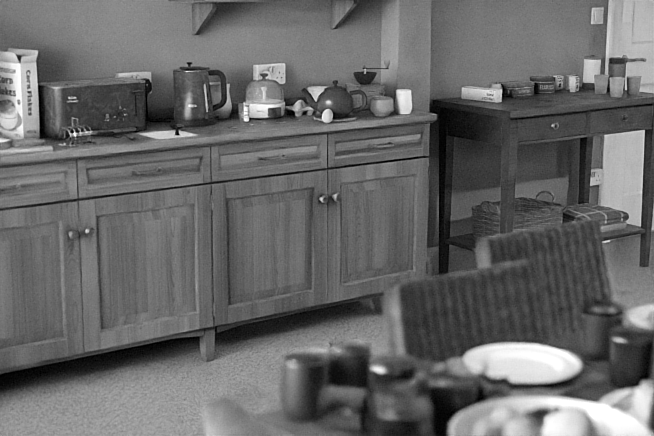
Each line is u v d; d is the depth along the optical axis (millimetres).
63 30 4772
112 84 4593
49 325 4385
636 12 6720
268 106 5046
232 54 5240
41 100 4557
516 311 2703
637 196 6981
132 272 4545
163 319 4661
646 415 2186
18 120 4492
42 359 4391
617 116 5984
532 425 1924
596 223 3185
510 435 1926
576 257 3113
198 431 4156
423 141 5271
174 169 4574
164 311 4660
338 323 5355
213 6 4955
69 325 4430
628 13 6663
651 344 2348
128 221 4501
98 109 4576
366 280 5221
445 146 5929
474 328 2640
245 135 4706
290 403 2197
